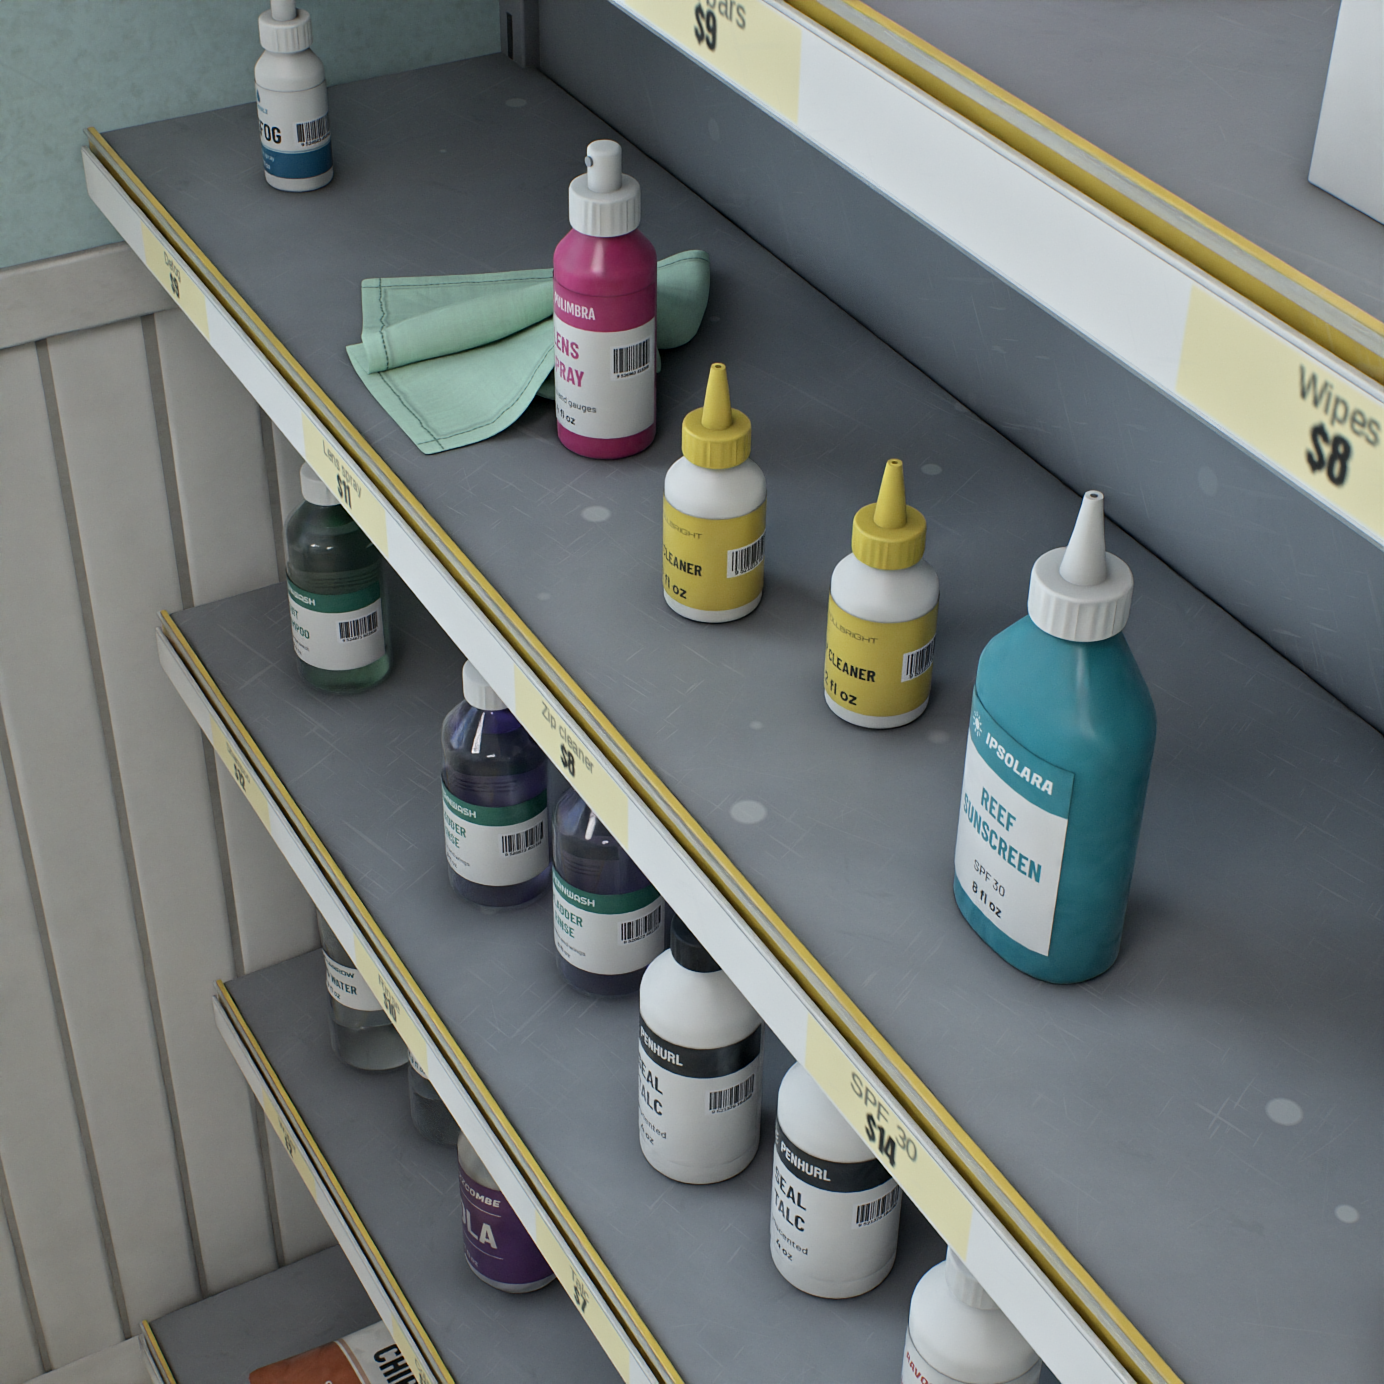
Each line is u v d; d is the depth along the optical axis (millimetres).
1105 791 699
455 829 1204
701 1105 1050
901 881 788
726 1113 1057
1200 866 796
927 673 846
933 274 1032
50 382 1338
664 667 880
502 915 1227
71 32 1232
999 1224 677
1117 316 499
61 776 1490
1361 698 864
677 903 817
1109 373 940
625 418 981
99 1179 1704
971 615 909
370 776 1315
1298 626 884
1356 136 483
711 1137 1064
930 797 823
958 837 766
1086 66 547
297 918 1659
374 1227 1458
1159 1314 649
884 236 1058
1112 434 951
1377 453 442
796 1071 994
